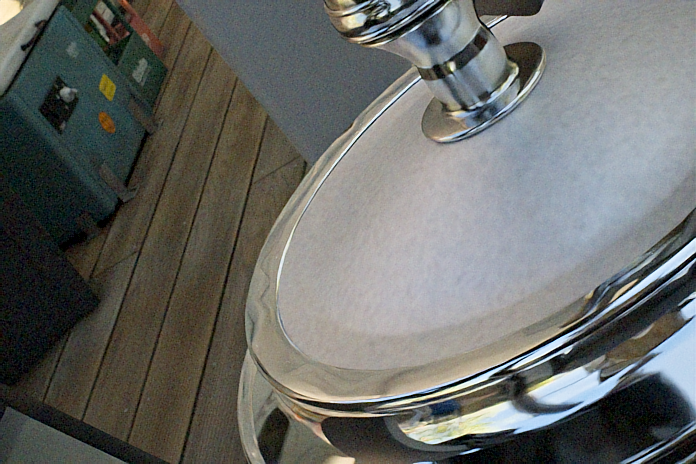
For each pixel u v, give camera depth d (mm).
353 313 142
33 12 3347
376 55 1874
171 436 2260
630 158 129
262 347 149
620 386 119
